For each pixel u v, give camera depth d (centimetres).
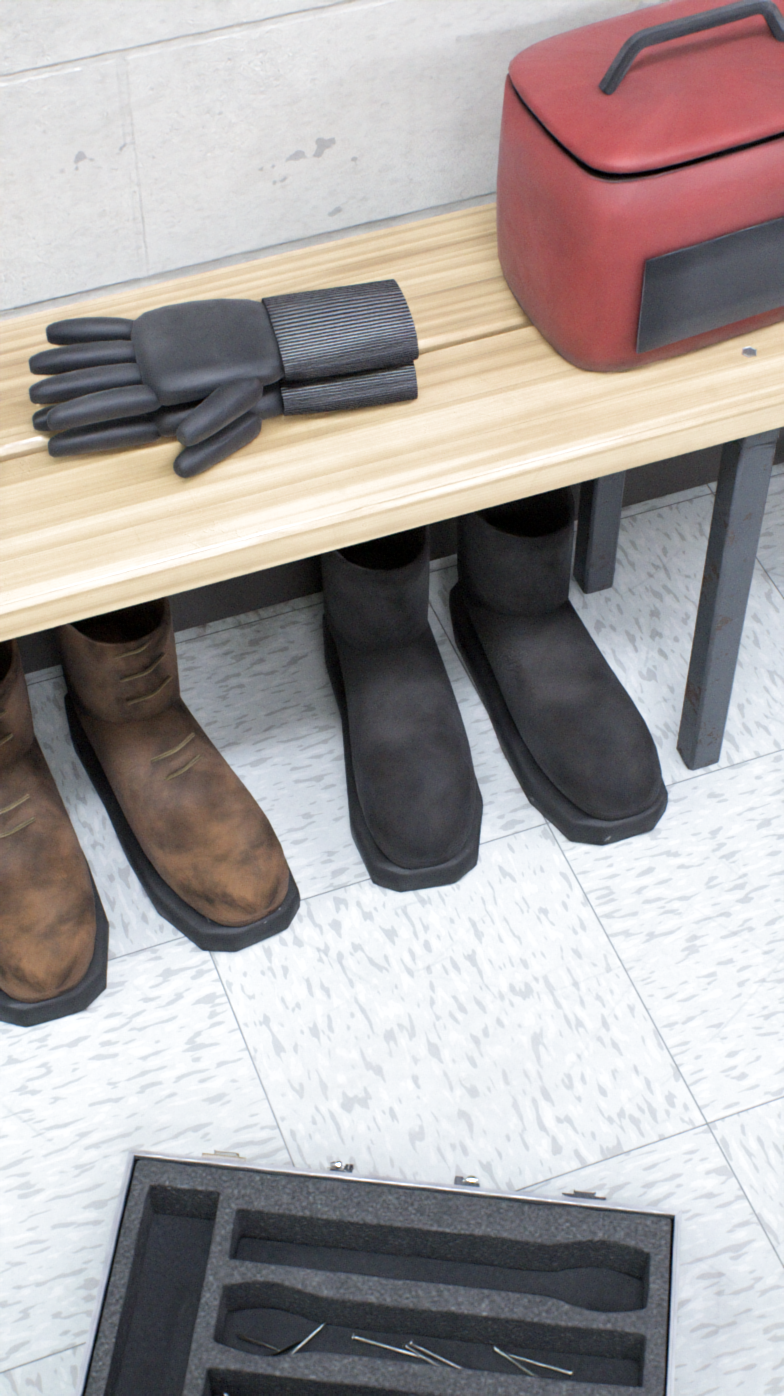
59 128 157.9
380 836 179.3
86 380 149.5
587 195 145.5
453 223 168.8
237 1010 175.4
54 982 171.0
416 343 152.1
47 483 150.7
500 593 187.2
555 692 185.2
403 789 179.9
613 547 200.0
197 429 146.9
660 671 198.1
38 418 152.0
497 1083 171.2
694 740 187.5
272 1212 158.2
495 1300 153.8
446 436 153.7
